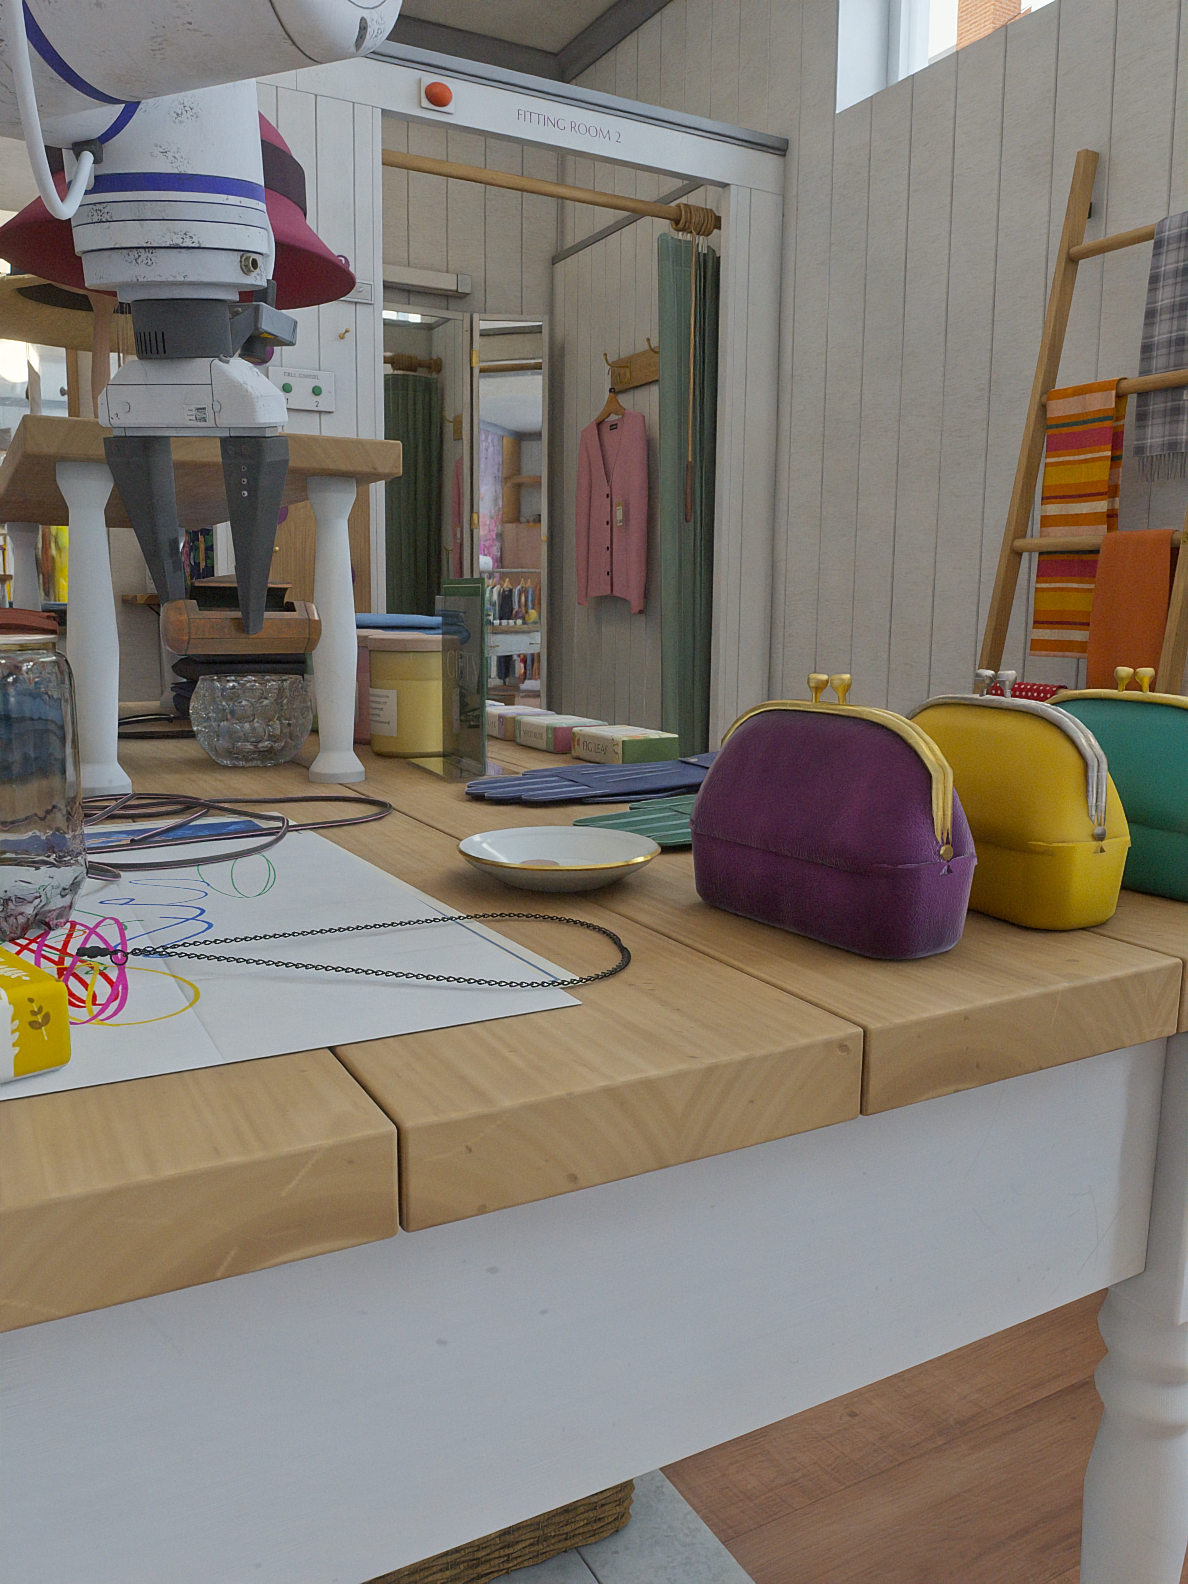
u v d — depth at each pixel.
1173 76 2.137
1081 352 2.357
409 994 0.411
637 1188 0.411
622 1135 0.345
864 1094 0.391
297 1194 0.298
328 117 2.549
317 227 2.573
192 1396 0.343
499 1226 0.386
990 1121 0.496
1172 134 2.151
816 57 2.982
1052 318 2.277
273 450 0.644
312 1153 0.299
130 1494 0.338
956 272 2.629
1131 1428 0.590
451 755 0.986
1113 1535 0.597
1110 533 2.117
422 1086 0.335
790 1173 0.445
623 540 3.762
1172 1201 0.552
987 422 2.585
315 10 0.420
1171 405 2.082
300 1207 0.299
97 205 0.584
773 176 3.110
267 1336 0.352
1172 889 0.555
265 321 0.682
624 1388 0.421
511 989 0.418
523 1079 0.341
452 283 3.978
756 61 3.195
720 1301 0.437
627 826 0.688
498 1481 0.400
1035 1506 1.209
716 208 3.333
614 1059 0.357
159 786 0.866
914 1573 1.123
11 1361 0.317
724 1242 0.434
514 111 2.746
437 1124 0.315
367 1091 0.336
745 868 0.509
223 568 2.575
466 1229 0.380
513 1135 0.327
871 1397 1.382
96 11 0.433
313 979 0.426
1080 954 0.471
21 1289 0.269
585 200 2.993
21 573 1.404
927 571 2.770
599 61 3.918
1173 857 0.552
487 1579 0.872
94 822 0.714
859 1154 0.461
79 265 0.932
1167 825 0.552
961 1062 0.411
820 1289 0.461
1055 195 2.384
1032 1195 0.517
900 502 2.832
